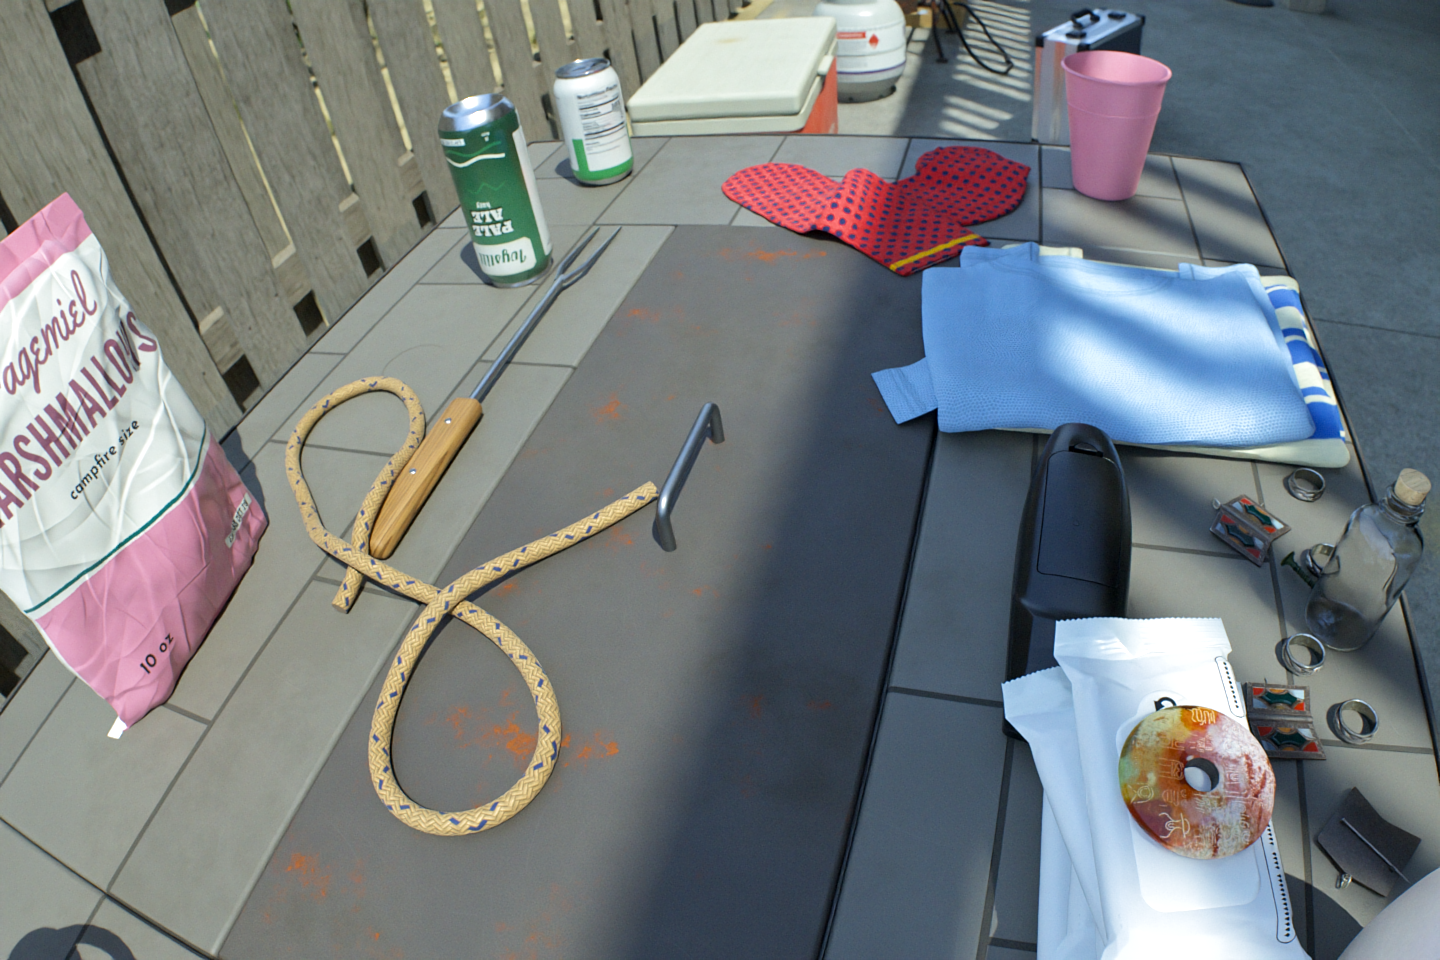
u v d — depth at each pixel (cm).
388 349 66.8
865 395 54.4
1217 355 50.2
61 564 35.3
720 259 69.6
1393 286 162.0
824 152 84.4
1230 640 38.0
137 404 39.6
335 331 70.6
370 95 162.9
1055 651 30.3
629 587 45.2
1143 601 40.4
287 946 32.0
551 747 37.5
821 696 39.0
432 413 59.3
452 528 50.4
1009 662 36.8
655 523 48.4
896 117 251.8
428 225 198.3
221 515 46.4
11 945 31.6
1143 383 49.8
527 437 56.1
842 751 36.8
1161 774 25.0
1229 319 52.8
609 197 82.4
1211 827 23.5
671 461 52.0
